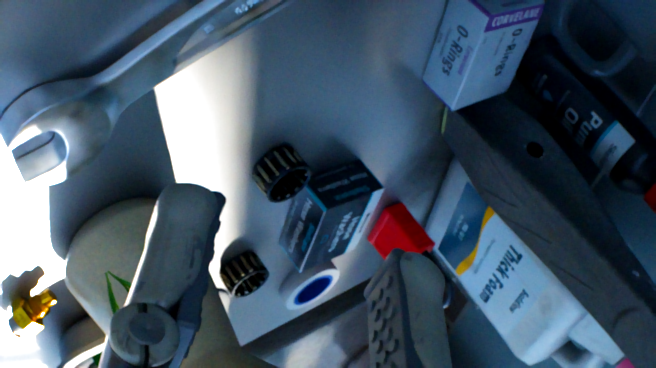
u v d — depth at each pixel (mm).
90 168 311
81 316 420
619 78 428
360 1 305
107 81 255
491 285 542
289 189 401
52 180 281
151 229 136
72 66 252
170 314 120
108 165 317
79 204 329
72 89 251
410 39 353
